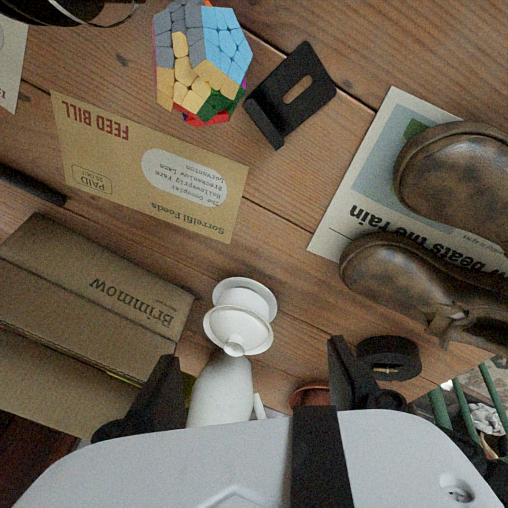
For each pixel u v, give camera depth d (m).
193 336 0.579
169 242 0.442
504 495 0.080
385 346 0.476
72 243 0.448
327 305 0.468
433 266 0.355
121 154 0.365
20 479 1.516
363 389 0.110
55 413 0.492
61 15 0.224
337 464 0.061
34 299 0.368
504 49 0.251
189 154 0.352
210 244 0.432
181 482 0.064
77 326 0.371
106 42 0.296
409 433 0.071
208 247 0.436
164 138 0.345
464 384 1.830
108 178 0.389
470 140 0.262
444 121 0.286
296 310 0.487
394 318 0.462
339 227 0.373
